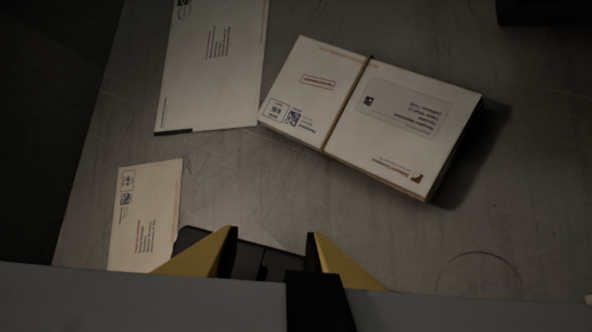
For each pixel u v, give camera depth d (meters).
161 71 0.698
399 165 0.478
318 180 0.545
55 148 1.983
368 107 0.508
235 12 0.661
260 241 0.557
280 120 0.553
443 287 0.459
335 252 0.124
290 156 0.569
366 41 0.563
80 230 0.689
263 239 0.556
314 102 0.539
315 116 0.534
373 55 0.554
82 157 0.725
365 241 0.503
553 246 0.428
